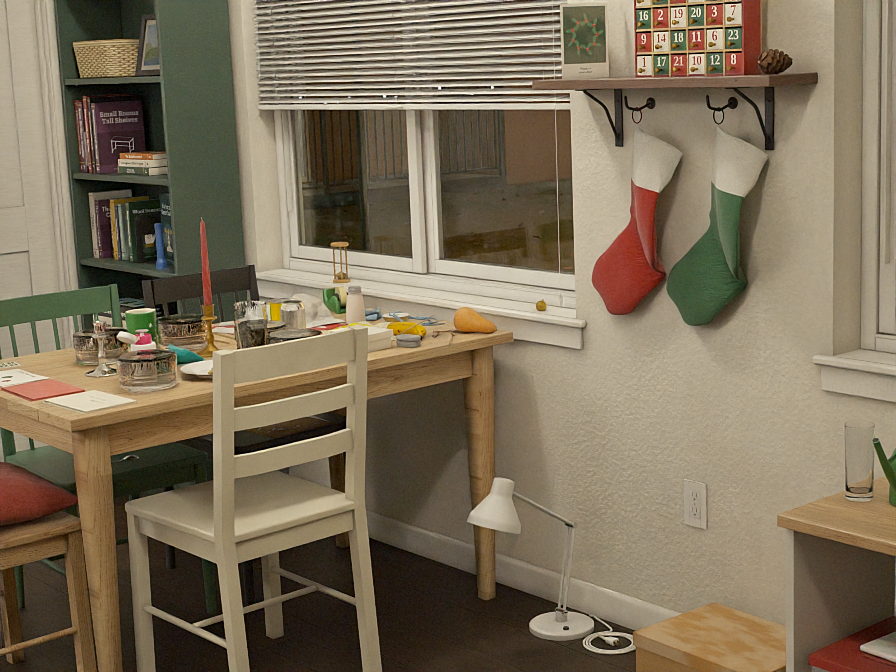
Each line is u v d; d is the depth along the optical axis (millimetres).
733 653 3370
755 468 3583
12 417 3675
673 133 3623
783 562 3561
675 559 3826
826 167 3306
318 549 4722
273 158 5091
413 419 4568
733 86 3253
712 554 3728
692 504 3747
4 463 3669
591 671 3710
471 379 4105
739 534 3652
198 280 4579
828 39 3253
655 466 3831
